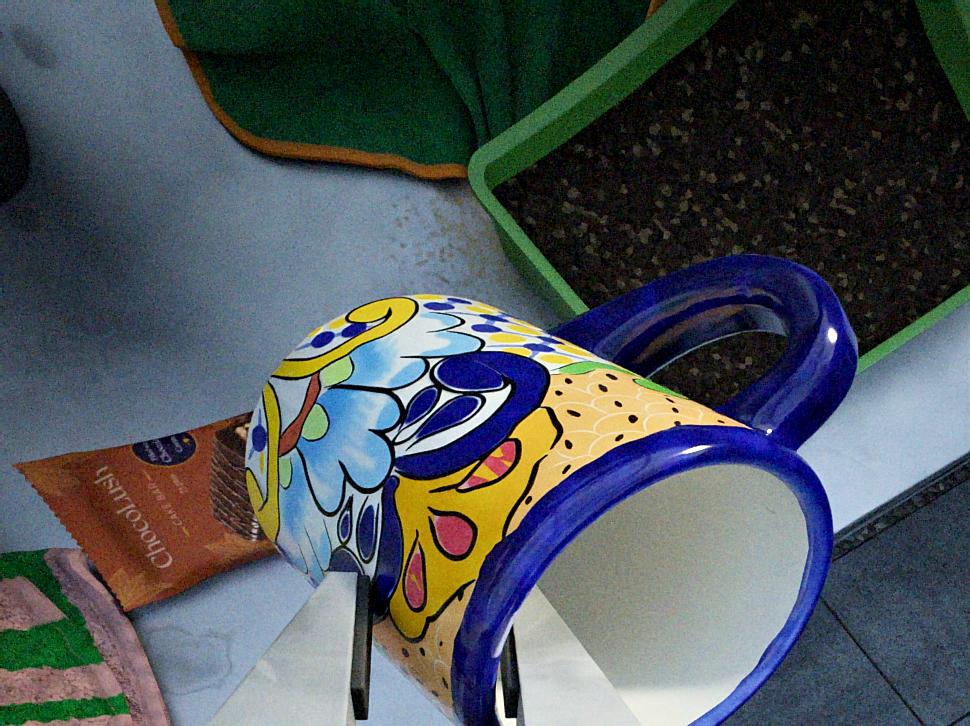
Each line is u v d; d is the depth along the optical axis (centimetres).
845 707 134.5
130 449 37.8
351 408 16.4
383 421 15.9
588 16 42.5
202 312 41.0
